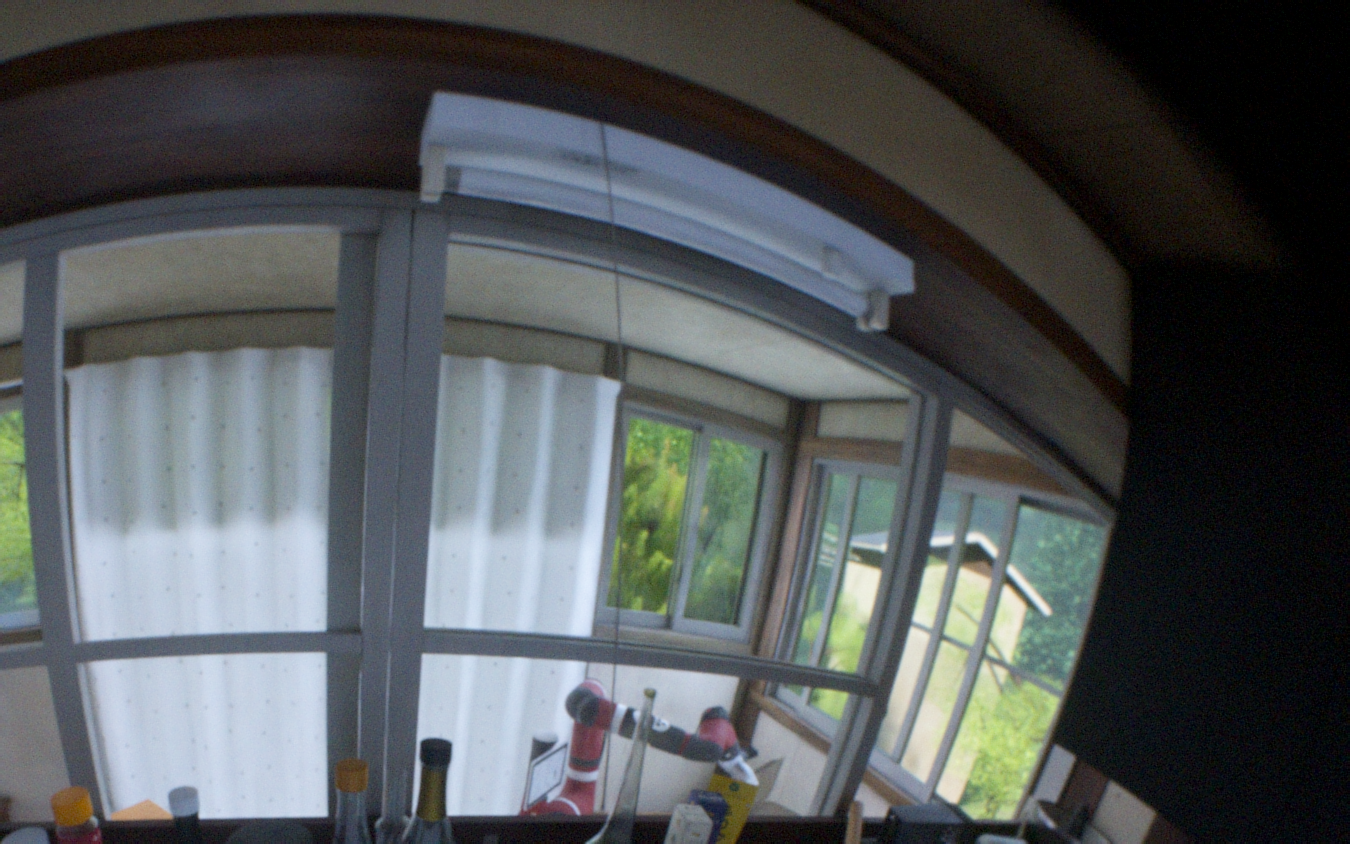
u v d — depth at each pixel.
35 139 0.220
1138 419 0.289
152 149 0.283
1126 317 0.226
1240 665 0.248
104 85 0.179
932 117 0.161
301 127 0.282
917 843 0.785
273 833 0.622
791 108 0.197
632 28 0.169
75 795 0.598
